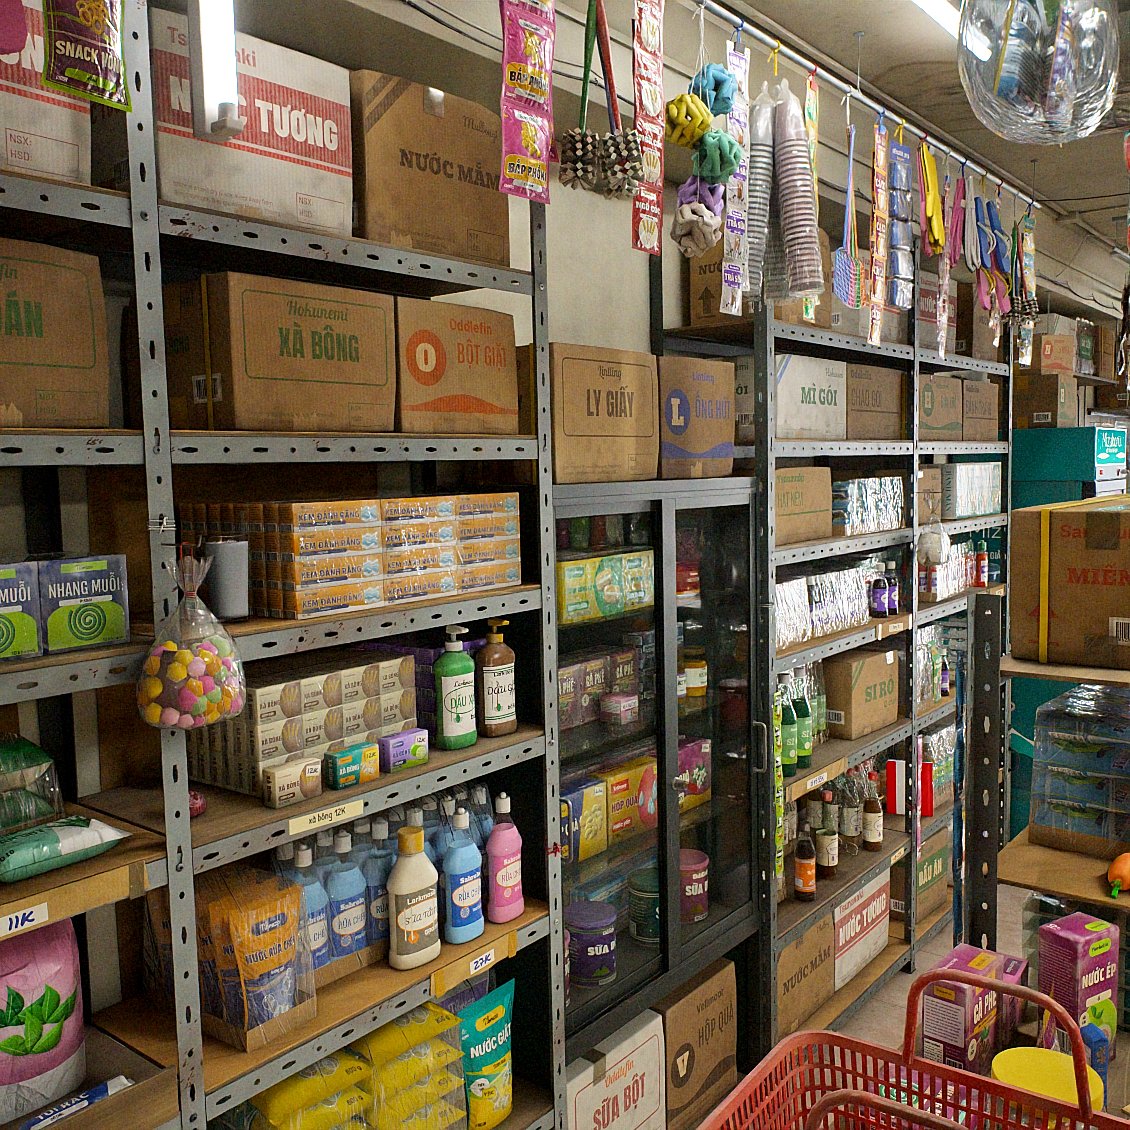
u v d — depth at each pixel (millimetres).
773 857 2981
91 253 1788
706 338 3222
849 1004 3439
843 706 3520
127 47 1442
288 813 1700
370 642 2195
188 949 1564
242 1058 1686
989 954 1515
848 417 3340
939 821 4017
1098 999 1476
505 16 1772
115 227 1618
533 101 1826
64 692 1410
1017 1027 1602
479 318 2023
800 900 3263
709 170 2198
